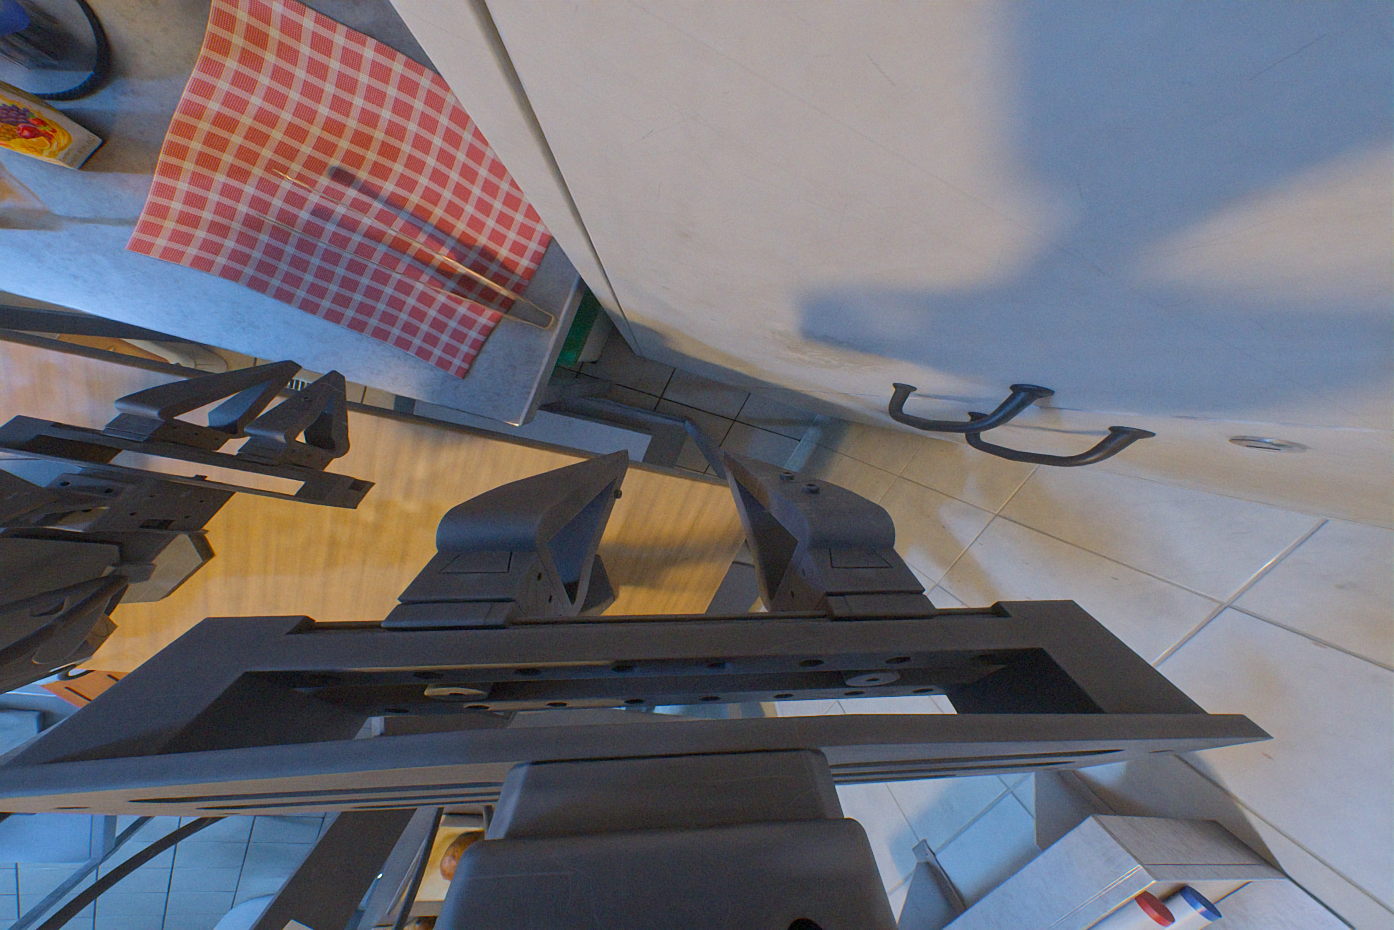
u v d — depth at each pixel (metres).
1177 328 0.106
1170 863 0.260
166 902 1.885
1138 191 0.068
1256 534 0.364
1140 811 0.354
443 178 0.294
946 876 0.461
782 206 0.108
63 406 0.298
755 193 0.106
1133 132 0.058
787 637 0.057
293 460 0.211
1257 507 0.371
